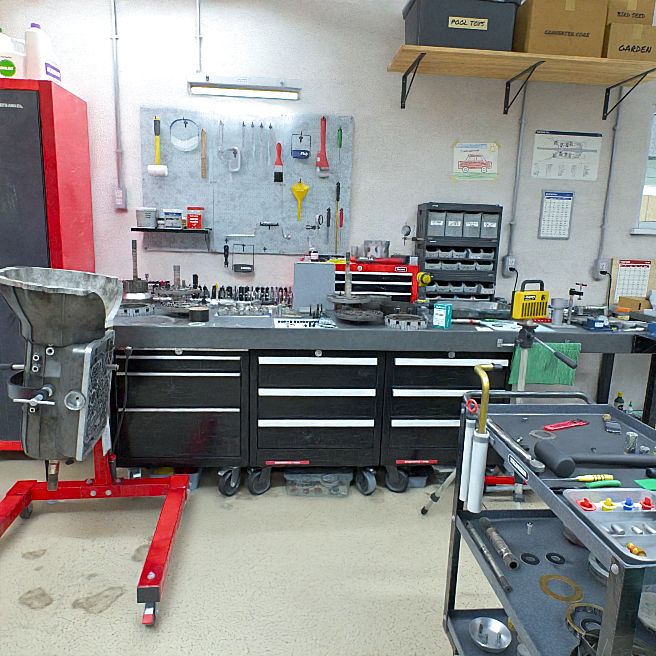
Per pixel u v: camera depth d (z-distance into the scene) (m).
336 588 1.972
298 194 3.023
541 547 1.429
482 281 3.310
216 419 2.504
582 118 3.196
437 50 2.610
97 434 2.061
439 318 2.518
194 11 2.899
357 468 2.679
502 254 3.316
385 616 1.839
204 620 1.792
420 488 2.753
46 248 2.630
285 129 3.041
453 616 1.610
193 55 2.941
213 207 3.096
